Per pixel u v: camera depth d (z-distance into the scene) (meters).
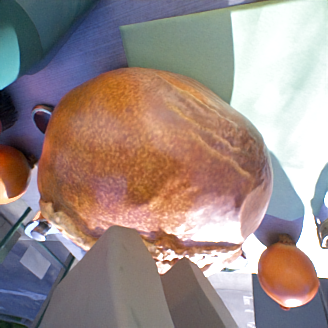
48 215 0.192
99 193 0.153
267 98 0.211
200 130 0.146
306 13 0.167
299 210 0.283
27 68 0.159
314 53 0.179
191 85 0.159
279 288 0.291
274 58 0.189
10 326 6.140
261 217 0.179
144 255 0.109
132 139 0.142
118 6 0.192
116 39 0.209
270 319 1.383
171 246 0.162
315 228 0.301
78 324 0.086
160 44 0.204
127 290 0.082
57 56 0.232
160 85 0.151
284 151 0.239
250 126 0.167
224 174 0.148
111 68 0.228
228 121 0.153
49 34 0.162
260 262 0.322
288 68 0.192
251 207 0.161
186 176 0.143
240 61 0.198
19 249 2.954
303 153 0.232
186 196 0.147
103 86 0.156
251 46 0.188
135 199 0.148
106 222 0.165
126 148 0.143
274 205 0.290
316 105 0.201
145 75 0.158
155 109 0.145
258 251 0.367
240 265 0.354
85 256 0.119
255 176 0.156
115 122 0.145
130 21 0.198
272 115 0.221
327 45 0.174
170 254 0.164
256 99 0.214
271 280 0.298
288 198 0.272
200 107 0.148
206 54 0.200
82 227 0.180
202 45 0.196
